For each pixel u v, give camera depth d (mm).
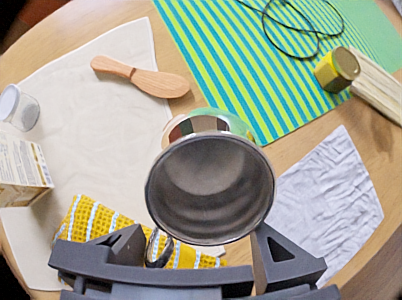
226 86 300
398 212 302
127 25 303
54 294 211
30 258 215
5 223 216
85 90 276
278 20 336
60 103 268
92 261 67
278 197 281
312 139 302
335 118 314
